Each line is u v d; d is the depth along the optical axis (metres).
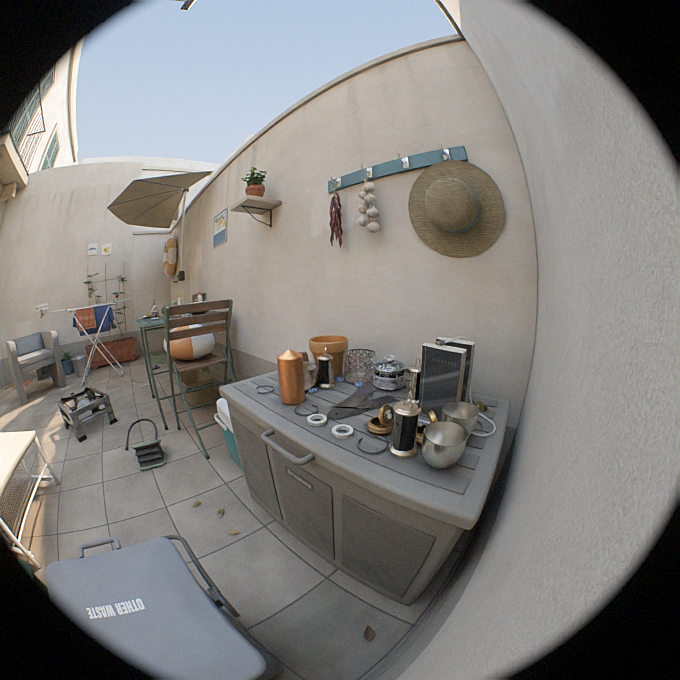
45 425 0.878
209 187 1.968
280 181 1.214
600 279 0.091
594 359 0.100
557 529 0.066
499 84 0.263
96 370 2.353
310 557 0.592
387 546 0.376
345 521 0.453
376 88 0.696
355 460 0.424
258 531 0.694
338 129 0.887
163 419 1.319
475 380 0.709
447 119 0.567
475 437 0.440
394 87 0.643
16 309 1.301
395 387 0.723
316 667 0.159
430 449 0.356
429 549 0.306
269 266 1.377
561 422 0.154
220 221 1.786
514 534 0.148
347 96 0.802
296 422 0.567
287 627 0.302
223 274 1.842
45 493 0.375
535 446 0.243
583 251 0.121
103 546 0.355
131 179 2.531
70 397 1.080
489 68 0.264
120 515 0.556
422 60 0.504
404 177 0.751
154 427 1.315
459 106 0.515
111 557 0.168
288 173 1.160
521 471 0.280
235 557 0.553
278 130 1.168
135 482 0.791
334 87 0.831
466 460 0.374
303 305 1.222
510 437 0.625
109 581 0.111
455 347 0.523
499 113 0.431
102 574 0.115
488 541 0.261
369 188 0.791
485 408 0.535
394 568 0.370
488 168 0.541
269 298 1.419
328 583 0.482
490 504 0.531
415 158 0.687
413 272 0.811
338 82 0.796
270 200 1.169
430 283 0.775
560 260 0.220
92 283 2.442
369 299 0.955
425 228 0.736
